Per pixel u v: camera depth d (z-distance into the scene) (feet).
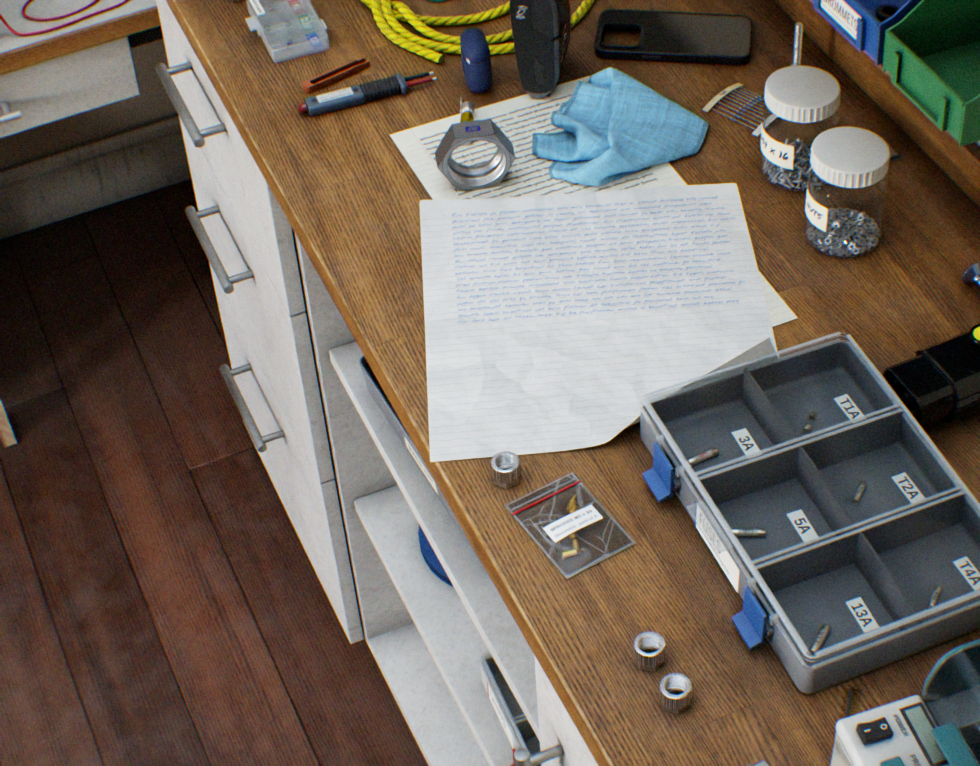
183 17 6.155
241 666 7.871
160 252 9.832
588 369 4.850
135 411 8.993
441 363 4.897
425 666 7.395
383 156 5.540
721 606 4.285
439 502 5.821
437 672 7.371
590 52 5.872
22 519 8.527
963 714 3.820
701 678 4.143
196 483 8.637
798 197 5.313
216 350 9.269
